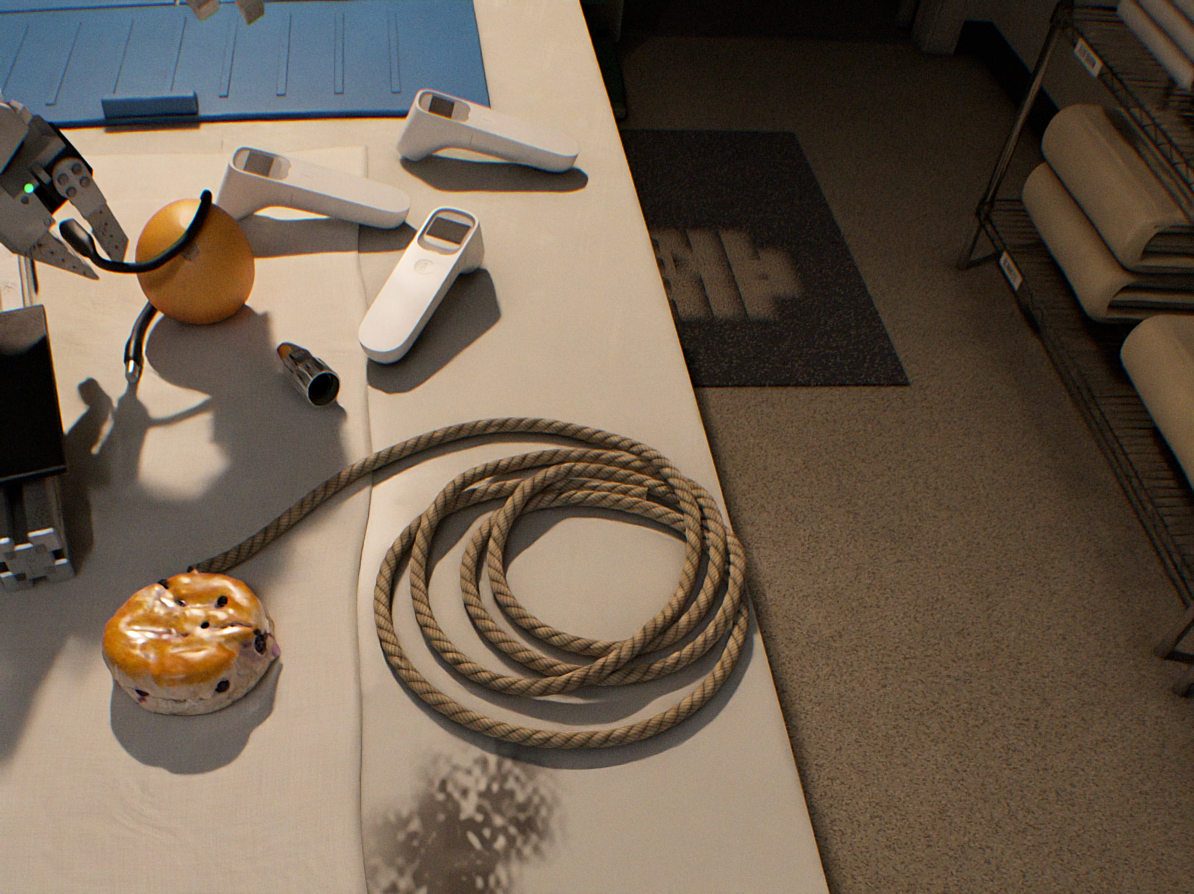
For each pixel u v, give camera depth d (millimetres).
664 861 531
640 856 532
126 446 663
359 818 534
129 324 726
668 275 2271
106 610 596
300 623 596
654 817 544
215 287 684
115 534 625
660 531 645
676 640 597
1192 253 1884
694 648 589
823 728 1686
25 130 542
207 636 549
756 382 2101
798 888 526
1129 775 1667
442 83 905
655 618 588
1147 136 1681
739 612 604
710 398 2078
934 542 1907
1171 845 1604
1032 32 2672
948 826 1604
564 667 578
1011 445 2054
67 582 605
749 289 2260
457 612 606
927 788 1637
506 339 733
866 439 2040
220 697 552
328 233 788
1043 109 2656
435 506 624
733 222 2392
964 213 2481
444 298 754
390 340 694
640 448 658
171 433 671
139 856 519
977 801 1629
